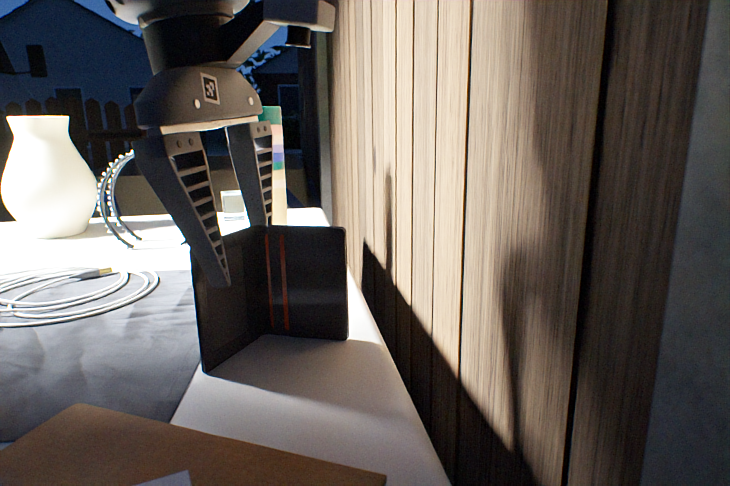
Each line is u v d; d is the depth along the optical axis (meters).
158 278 0.581
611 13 0.246
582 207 0.275
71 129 3.066
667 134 0.214
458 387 0.507
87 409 0.311
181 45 0.313
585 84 0.266
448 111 0.489
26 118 0.746
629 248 0.242
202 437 0.283
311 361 0.378
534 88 0.324
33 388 0.345
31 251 0.716
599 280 0.268
